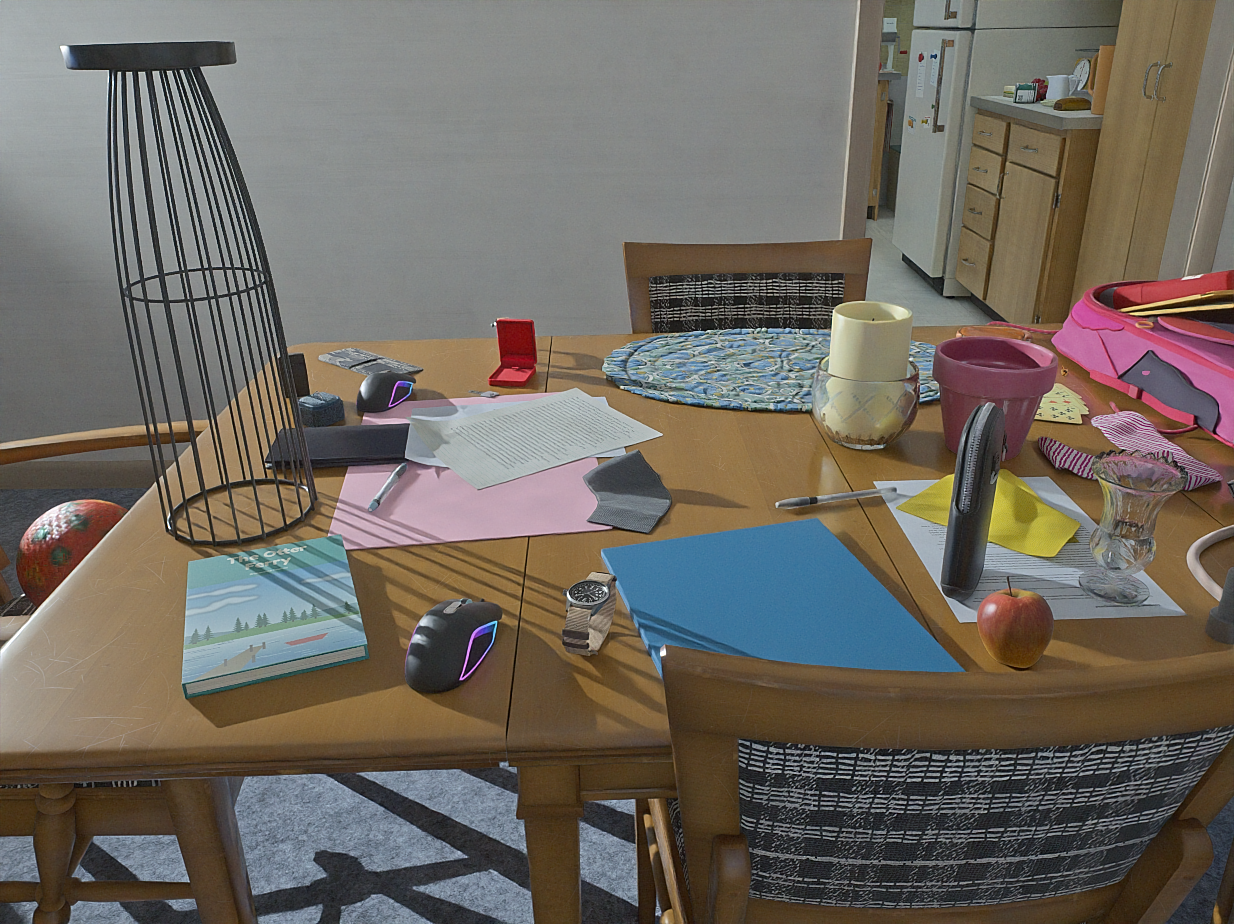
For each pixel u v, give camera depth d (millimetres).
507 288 2667
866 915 828
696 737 695
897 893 803
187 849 977
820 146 2505
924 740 668
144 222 2608
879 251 5635
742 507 1107
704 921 867
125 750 755
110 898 1232
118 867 1599
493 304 2686
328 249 2631
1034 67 4228
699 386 1460
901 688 641
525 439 1291
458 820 1679
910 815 729
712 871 785
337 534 1062
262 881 1567
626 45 2414
